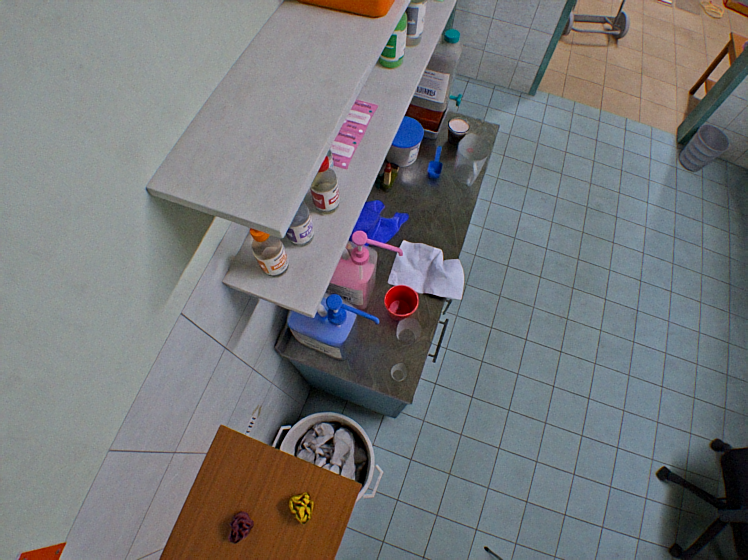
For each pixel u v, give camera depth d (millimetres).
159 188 518
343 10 648
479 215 2517
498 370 2152
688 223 2490
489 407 2080
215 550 937
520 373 2144
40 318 424
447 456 1992
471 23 2598
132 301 571
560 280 2346
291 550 939
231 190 515
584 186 2598
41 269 407
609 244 2434
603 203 2548
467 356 2184
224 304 862
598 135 2767
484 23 2564
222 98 578
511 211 2526
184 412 839
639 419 2037
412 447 2011
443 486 1939
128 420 649
